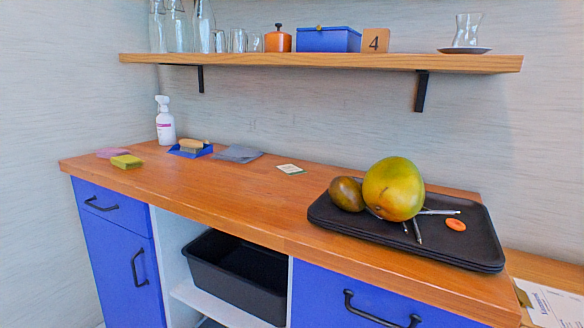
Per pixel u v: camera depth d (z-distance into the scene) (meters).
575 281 0.679
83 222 1.030
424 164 0.862
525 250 0.793
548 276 0.693
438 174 0.851
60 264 1.074
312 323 0.615
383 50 0.669
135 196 0.770
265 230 0.576
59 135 1.000
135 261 0.920
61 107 0.991
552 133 0.699
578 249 0.735
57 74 0.965
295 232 0.573
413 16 0.774
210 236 1.022
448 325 0.468
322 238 0.556
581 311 0.580
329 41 0.710
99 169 0.875
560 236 0.746
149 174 0.851
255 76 1.064
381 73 0.852
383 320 0.481
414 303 0.487
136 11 1.171
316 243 0.538
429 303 0.447
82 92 1.043
